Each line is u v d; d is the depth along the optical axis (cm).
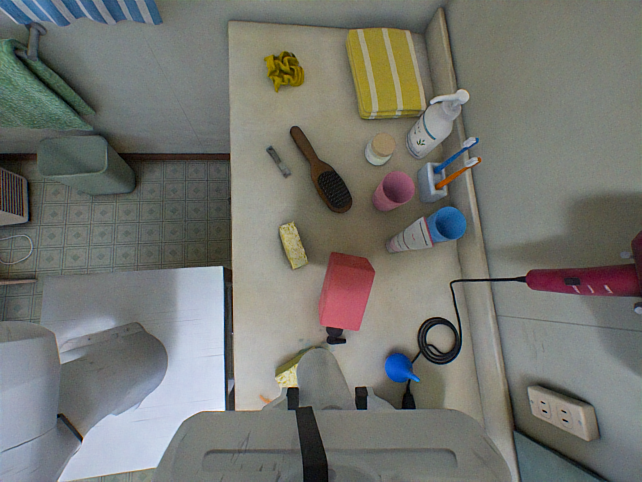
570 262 44.1
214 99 100.5
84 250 128.2
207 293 69.9
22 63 69.3
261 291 60.6
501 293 58.0
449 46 70.2
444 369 63.2
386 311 63.7
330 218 65.7
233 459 16.7
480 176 62.4
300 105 69.8
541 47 47.2
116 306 66.6
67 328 64.4
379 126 71.9
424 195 67.0
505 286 56.9
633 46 35.3
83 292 66.2
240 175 64.5
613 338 38.8
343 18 73.6
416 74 70.8
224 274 73.0
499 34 55.6
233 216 62.7
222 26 73.4
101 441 61.5
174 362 66.2
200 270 70.7
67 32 72.0
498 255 58.4
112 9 59.0
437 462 16.3
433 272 66.9
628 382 37.4
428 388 61.9
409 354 62.7
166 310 68.0
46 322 64.0
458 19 67.3
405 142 72.1
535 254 50.0
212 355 67.6
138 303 67.4
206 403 65.7
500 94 56.0
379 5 70.8
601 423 40.8
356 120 71.3
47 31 71.4
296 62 70.5
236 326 58.7
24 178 126.9
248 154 65.7
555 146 45.6
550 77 45.9
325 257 63.9
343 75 73.1
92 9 57.1
